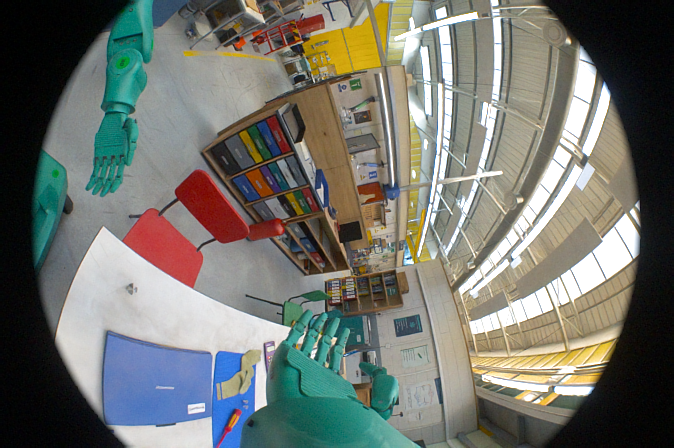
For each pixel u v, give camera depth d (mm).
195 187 484
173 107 808
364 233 2746
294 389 73
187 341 302
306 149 1523
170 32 461
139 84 121
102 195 108
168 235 524
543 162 1798
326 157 1717
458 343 2495
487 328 7427
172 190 879
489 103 2714
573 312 1750
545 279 1995
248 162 1283
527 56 1591
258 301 1623
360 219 2485
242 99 1827
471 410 1443
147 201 673
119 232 468
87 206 271
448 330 2751
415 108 11433
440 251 9063
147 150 650
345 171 1860
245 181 1427
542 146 1675
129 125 126
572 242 1277
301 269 2845
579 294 1652
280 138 1157
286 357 103
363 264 9159
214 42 1074
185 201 509
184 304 341
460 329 2661
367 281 4053
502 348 5525
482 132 3490
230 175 1397
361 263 9167
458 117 7520
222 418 251
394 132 3874
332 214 2135
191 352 290
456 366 2207
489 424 986
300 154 1334
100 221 351
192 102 1002
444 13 3381
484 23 1227
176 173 916
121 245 198
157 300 263
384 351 2912
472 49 3708
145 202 658
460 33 3620
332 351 179
